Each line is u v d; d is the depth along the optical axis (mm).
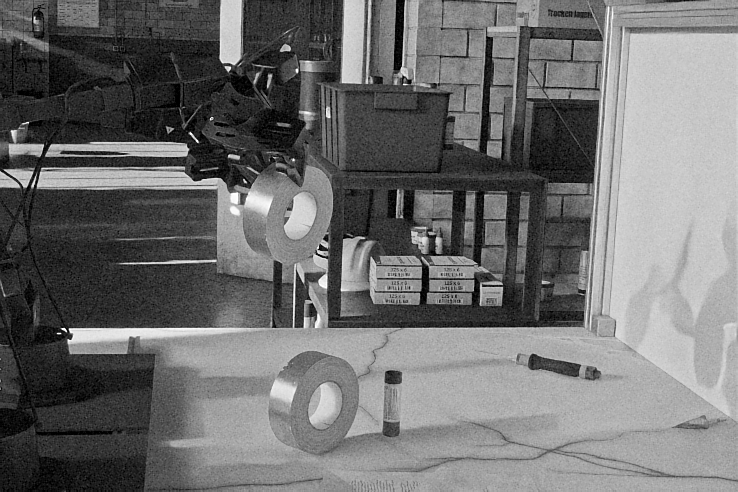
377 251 3652
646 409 1875
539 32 3679
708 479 1578
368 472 1553
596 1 3405
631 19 2165
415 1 5329
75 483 1392
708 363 1926
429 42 5280
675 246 2058
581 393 1948
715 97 1910
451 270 3414
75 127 17207
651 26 2137
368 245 3640
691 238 1994
